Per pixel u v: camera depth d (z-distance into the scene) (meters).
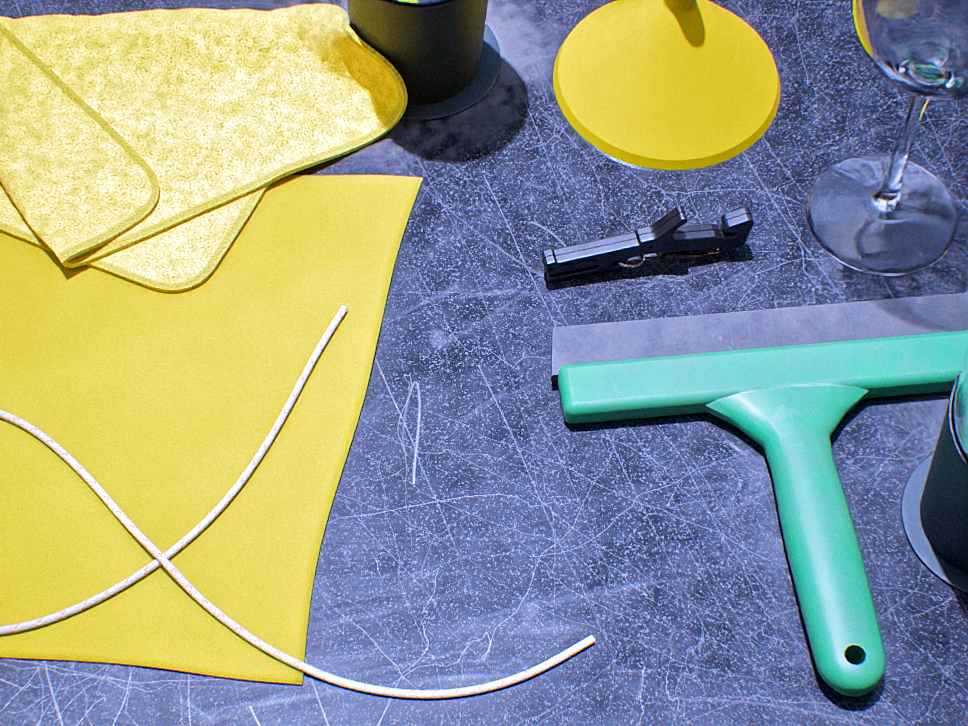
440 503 0.916
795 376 0.939
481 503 0.916
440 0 0.969
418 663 0.875
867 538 0.913
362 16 0.991
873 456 0.935
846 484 0.927
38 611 0.881
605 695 0.870
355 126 1.022
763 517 0.917
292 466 0.922
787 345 0.953
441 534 0.907
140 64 1.035
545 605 0.891
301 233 0.990
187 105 1.023
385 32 0.988
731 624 0.889
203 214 0.990
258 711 0.862
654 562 0.903
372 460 0.926
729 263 0.989
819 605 0.874
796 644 0.885
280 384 0.945
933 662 0.882
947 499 0.874
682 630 0.886
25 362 0.947
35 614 0.880
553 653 0.879
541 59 1.052
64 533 0.901
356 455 0.927
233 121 1.019
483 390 0.947
